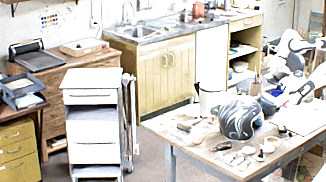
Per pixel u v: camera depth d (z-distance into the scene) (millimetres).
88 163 4072
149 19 5433
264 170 2901
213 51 5428
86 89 3633
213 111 3453
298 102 2904
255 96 3634
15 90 3647
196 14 5445
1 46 4337
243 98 3032
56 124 4284
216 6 5851
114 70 3952
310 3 7239
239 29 5673
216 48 5448
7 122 3669
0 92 3769
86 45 4530
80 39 4905
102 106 3957
